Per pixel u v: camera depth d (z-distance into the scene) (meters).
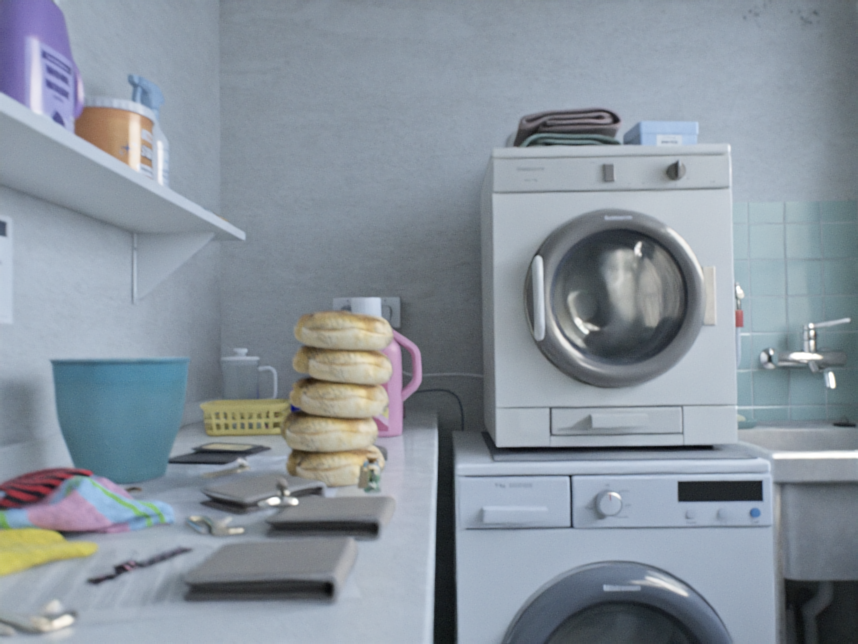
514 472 1.333
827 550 1.439
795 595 1.894
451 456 1.920
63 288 1.131
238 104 1.957
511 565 1.330
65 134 0.787
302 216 1.945
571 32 1.947
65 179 0.946
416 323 1.931
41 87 0.863
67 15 1.155
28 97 0.848
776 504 1.418
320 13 1.960
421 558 0.591
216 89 1.931
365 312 1.384
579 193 1.433
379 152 1.946
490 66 1.948
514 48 1.948
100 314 1.252
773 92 1.933
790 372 1.907
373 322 0.905
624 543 1.328
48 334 1.085
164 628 0.451
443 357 1.928
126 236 1.361
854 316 1.908
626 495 1.326
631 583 1.281
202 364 1.785
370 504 0.693
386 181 1.944
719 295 1.422
